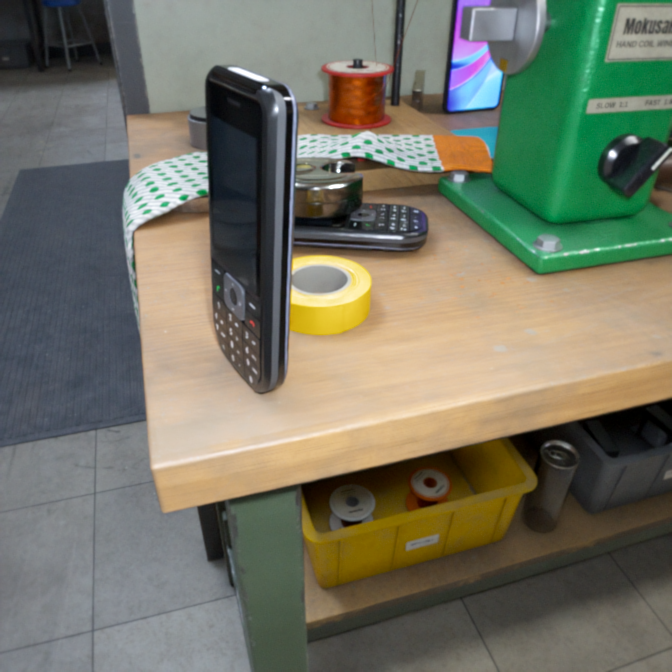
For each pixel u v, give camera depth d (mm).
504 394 283
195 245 409
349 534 766
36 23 5375
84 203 2643
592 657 1019
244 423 265
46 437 1448
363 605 835
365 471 1034
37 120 3781
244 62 695
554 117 370
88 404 1549
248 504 317
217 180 251
